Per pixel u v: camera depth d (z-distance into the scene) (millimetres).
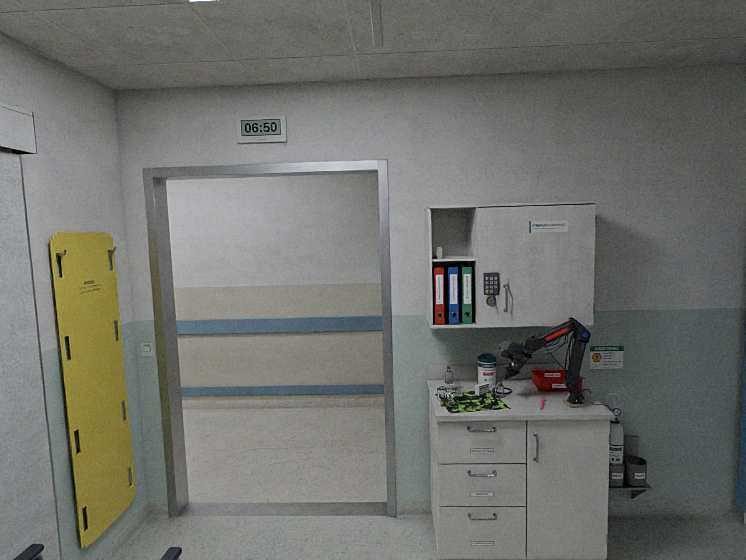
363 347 4829
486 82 2736
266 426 4509
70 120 2433
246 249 4774
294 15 1917
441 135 2777
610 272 2819
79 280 2425
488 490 2406
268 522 3004
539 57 2472
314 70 2571
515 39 2227
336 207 4693
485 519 2381
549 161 2767
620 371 2878
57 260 2304
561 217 2473
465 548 2443
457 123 2766
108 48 2195
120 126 2848
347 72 2618
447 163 2792
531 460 2380
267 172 2834
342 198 4682
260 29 2039
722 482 2923
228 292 4827
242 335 4868
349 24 2011
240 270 4799
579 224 2473
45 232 2239
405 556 2654
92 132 2610
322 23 1998
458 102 2753
